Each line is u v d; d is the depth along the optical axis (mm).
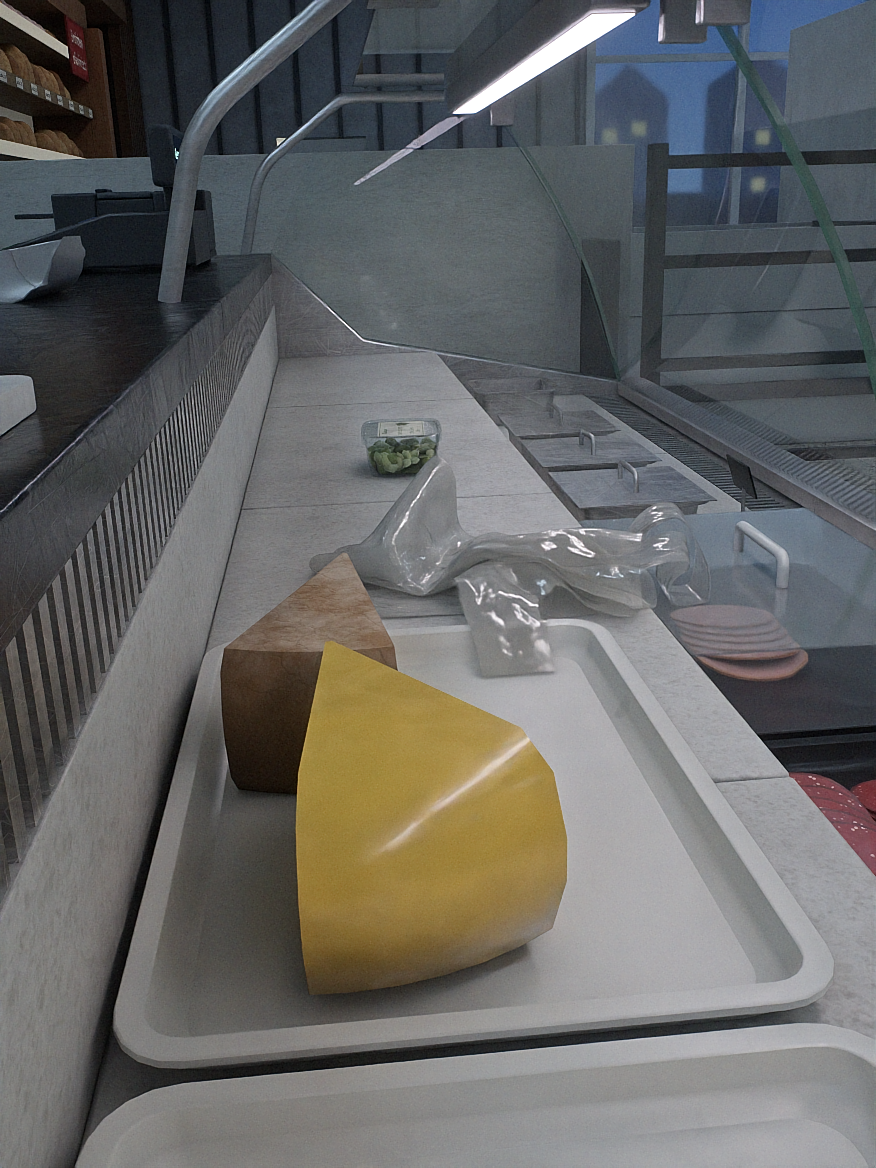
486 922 400
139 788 499
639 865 492
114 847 439
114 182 2359
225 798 560
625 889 475
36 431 430
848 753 781
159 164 1581
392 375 1984
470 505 1107
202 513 799
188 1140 345
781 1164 338
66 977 356
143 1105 345
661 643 748
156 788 542
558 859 412
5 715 316
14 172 2333
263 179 2137
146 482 579
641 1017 377
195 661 713
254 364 1486
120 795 457
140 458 566
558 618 799
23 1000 310
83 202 1782
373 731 418
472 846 390
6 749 315
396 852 381
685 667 709
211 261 1913
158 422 619
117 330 802
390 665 536
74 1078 359
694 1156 342
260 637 554
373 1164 343
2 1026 291
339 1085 350
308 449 1391
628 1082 357
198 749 574
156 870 469
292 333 2256
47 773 356
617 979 421
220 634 789
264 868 499
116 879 439
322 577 642
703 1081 359
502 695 667
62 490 390
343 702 443
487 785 396
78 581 418
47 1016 333
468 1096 352
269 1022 404
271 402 1742
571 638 727
